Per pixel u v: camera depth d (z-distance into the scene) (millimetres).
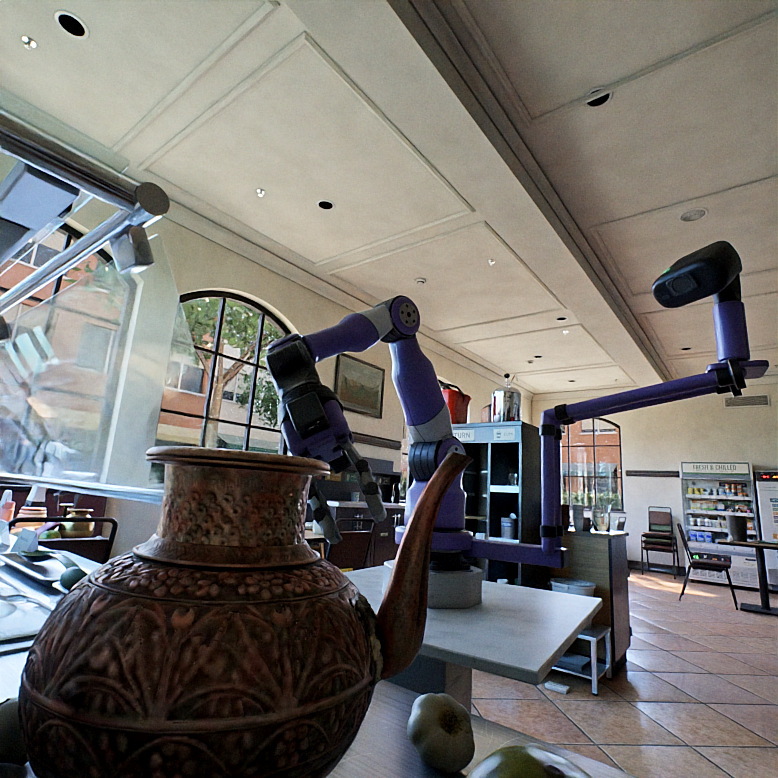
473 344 6813
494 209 3230
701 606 5187
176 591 216
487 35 2236
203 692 189
